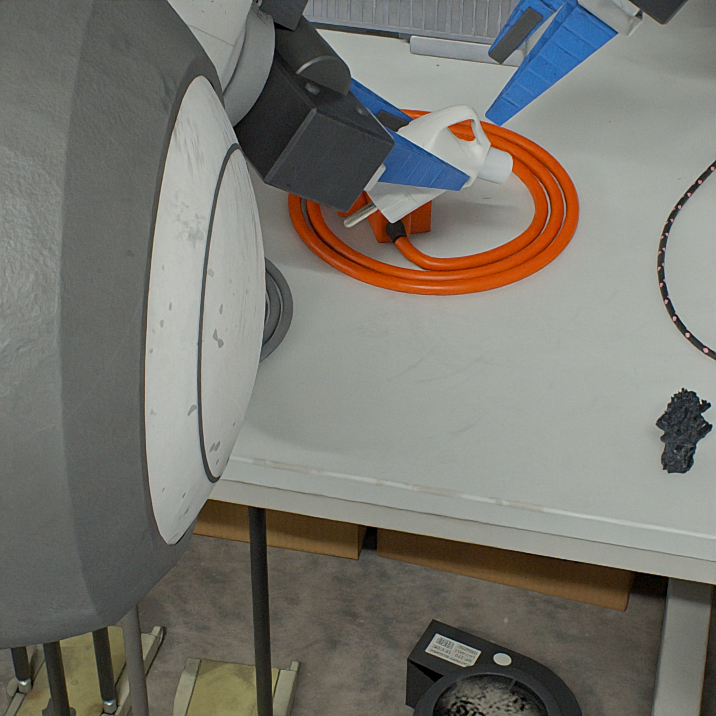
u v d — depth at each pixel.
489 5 1.184
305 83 0.767
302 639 1.822
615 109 1.173
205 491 0.258
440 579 1.884
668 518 0.898
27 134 0.219
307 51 0.776
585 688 1.778
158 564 0.251
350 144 0.765
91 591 0.239
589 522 0.901
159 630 1.796
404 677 1.787
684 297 1.029
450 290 1.024
